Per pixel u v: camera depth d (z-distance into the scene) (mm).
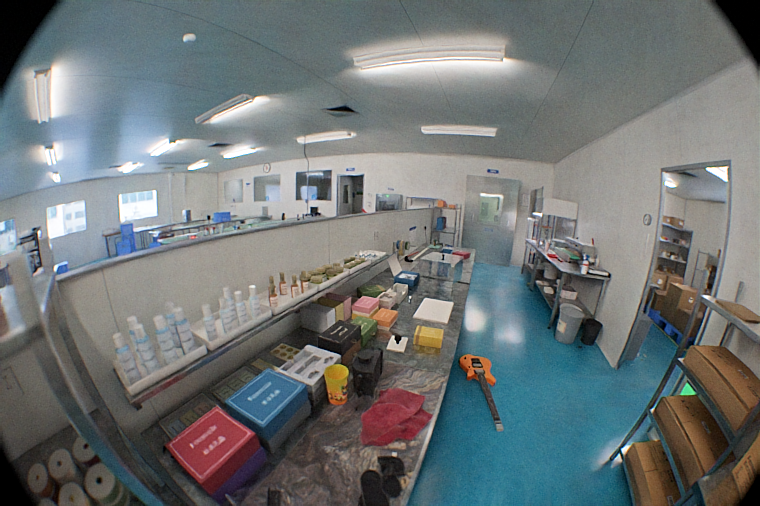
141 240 6432
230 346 649
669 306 2379
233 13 851
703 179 1796
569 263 2971
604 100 1523
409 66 1860
